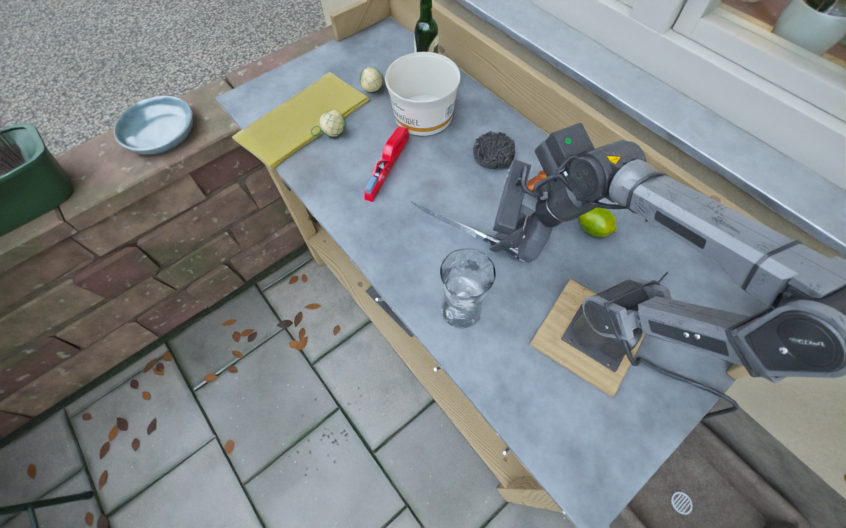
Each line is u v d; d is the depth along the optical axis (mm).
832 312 303
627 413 666
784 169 754
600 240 820
